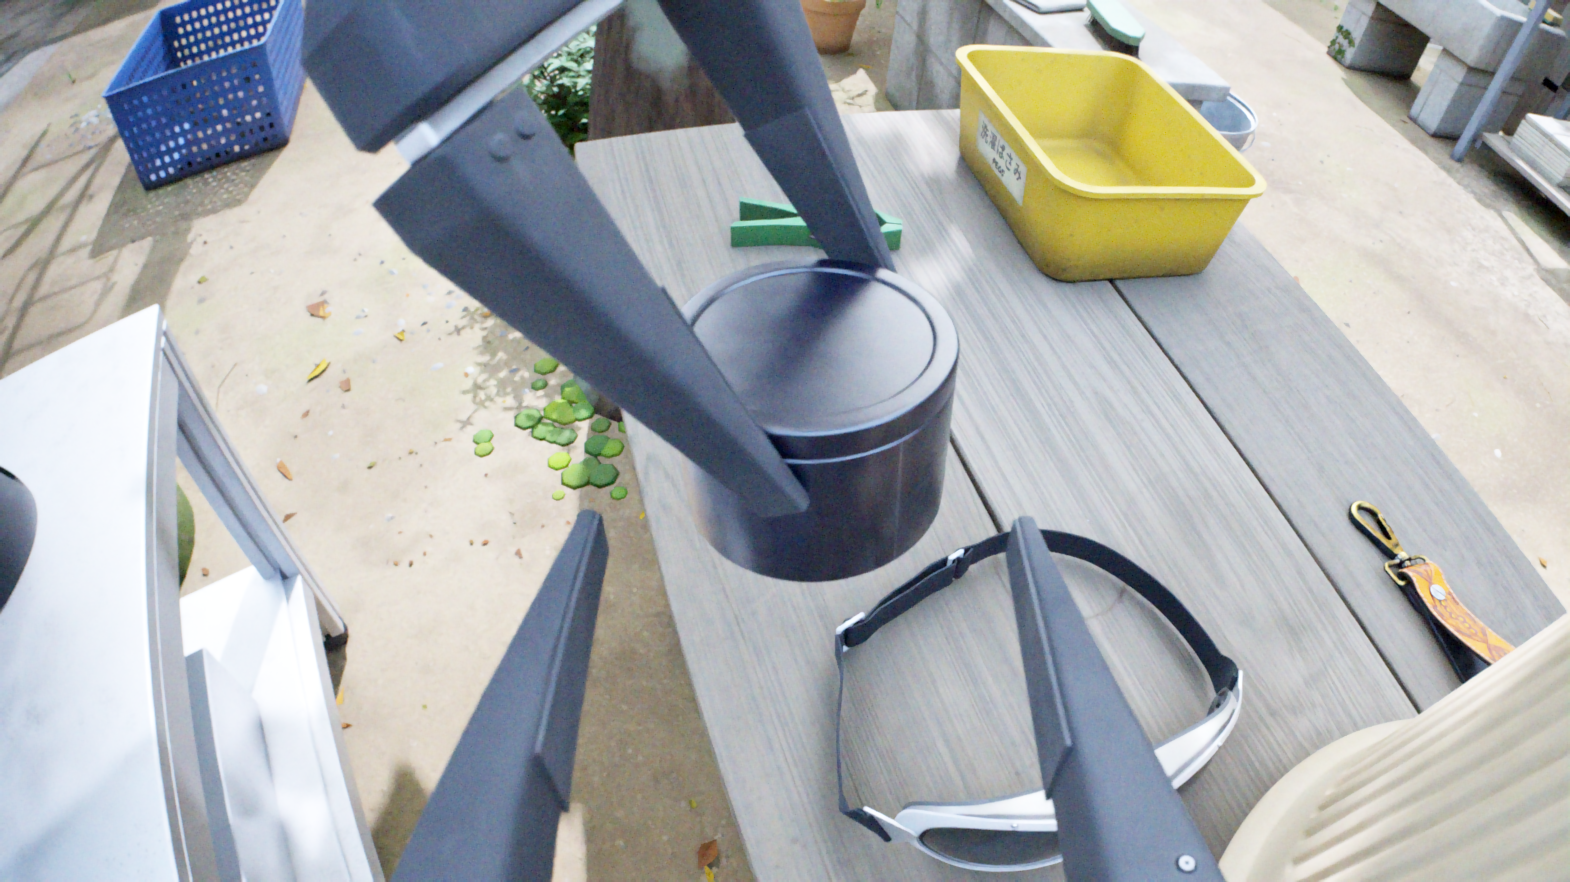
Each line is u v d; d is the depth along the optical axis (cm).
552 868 13.9
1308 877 26.0
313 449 93.7
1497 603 48.9
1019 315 52.6
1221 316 57.9
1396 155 226.7
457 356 108.1
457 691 83.2
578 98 103.8
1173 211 52.7
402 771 76.8
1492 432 156.5
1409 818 22.1
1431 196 215.7
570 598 15.9
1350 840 24.8
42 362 40.6
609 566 96.6
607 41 75.2
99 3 151.9
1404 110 254.4
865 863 32.2
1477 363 169.8
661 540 37.8
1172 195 50.7
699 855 81.2
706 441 18.0
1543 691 19.6
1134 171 65.3
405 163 129.8
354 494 92.1
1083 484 45.8
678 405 16.8
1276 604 44.4
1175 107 59.8
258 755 57.8
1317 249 178.8
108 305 95.5
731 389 17.9
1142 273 57.2
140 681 33.4
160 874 29.1
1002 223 58.1
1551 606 50.0
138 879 28.5
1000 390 48.4
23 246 96.0
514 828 12.3
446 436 100.4
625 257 14.6
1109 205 50.2
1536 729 18.9
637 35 74.0
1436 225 204.9
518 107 12.0
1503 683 22.1
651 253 48.5
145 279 100.4
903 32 158.4
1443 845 20.0
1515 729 19.6
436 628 86.3
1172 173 61.6
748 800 32.4
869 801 33.6
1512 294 194.6
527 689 14.1
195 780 35.6
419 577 88.9
